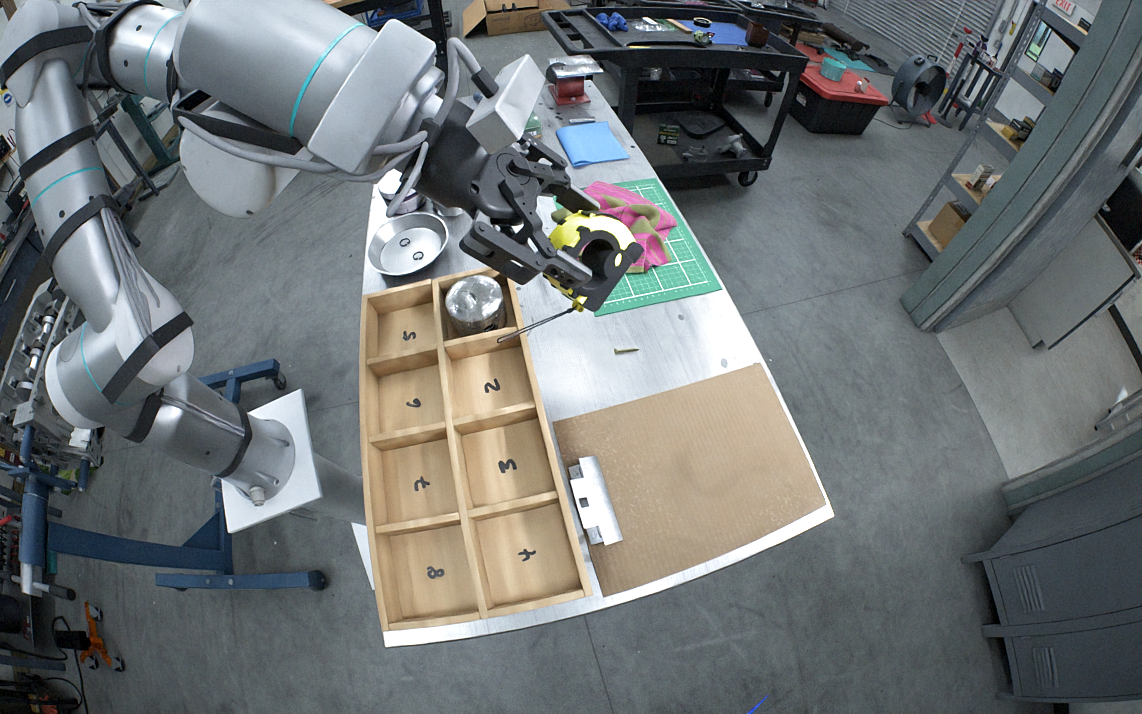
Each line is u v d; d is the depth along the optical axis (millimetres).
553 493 433
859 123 2562
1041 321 1524
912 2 3988
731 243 1923
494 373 556
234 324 1640
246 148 221
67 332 476
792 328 1662
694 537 447
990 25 2915
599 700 942
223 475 472
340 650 971
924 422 1409
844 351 1601
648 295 638
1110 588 386
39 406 373
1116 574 380
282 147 224
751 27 1535
